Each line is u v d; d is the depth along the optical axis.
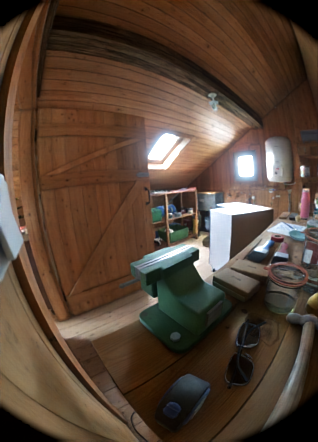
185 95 1.447
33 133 0.952
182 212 3.120
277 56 0.975
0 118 0.150
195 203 3.093
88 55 0.757
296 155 1.101
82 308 1.349
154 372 0.175
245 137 2.600
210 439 0.061
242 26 0.672
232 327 0.241
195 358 0.192
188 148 2.486
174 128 1.924
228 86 1.426
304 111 1.567
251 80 1.362
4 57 0.105
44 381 0.103
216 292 0.260
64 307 1.237
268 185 2.426
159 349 0.219
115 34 0.623
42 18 0.225
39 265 1.089
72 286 1.281
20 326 0.131
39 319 0.215
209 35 0.788
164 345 0.227
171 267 0.276
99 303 1.454
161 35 0.755
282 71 1.202
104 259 1.451
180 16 0.604
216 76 1.262
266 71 1.219
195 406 0.086
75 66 0.799
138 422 0.410
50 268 1.156
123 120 1.390
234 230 1.523
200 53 0.970
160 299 0.293
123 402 0.537
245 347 0.187
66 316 1.238
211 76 1.233
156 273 0.270
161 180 3.225
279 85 1.464
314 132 0.928
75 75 0.869
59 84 0.876
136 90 1.224
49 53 0.611
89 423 0.113
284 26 0.554
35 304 0.212
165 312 0.288
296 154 1.098
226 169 3.114
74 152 1.180
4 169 0.172
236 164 2.905
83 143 1.211
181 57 0.968
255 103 1.805
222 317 0.261
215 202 3.112
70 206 1.227
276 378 0.114
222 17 0.605
